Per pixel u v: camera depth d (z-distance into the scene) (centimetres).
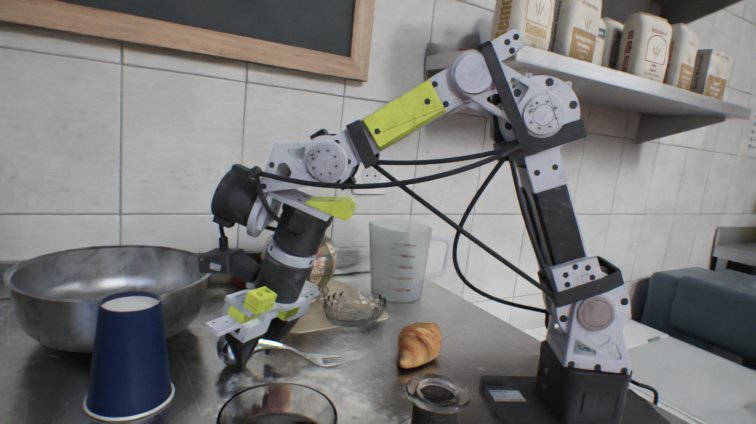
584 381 51.5
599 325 50.9
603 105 135.2
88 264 71.1
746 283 149.1
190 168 83.4
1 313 66.5
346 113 96.9
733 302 138.7
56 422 45.4
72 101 72.4
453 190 116.0
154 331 48.3
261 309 51.1
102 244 78.6
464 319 83.5
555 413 53.6
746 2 170.6
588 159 141.0
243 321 51.4
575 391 51.8
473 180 118.8
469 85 47.6
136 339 46.8
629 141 150.1
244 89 85.5
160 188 81.5
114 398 46.5
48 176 72.8
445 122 110.5
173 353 60.9
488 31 111.6
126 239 80.4
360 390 57.1
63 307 52.0
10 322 64.2
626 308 51.4
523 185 54.8
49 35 69.3
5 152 69.4
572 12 91.5
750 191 204.5
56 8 67.0
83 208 76.1
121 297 50.8
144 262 75.2
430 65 101.9
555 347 55.7
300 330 71.4
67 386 51.3
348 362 63.6
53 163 72.8
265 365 60.5
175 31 75.5
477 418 53.8
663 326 157.9
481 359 68.7
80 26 68.9
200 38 77.6
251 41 82.0
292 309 56.5
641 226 164.3
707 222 189.3
